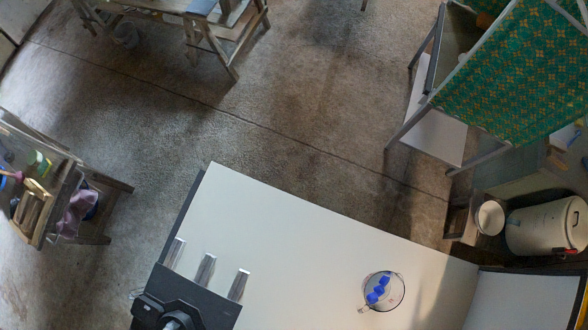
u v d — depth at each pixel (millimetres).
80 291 1653
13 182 1152
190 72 2215
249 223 1061
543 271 636
